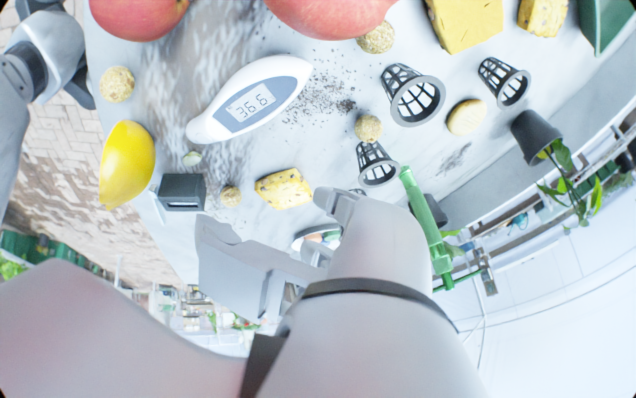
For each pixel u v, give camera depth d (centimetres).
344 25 7.5
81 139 74.9
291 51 14.1
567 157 16.8
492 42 12.9
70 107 55.0
